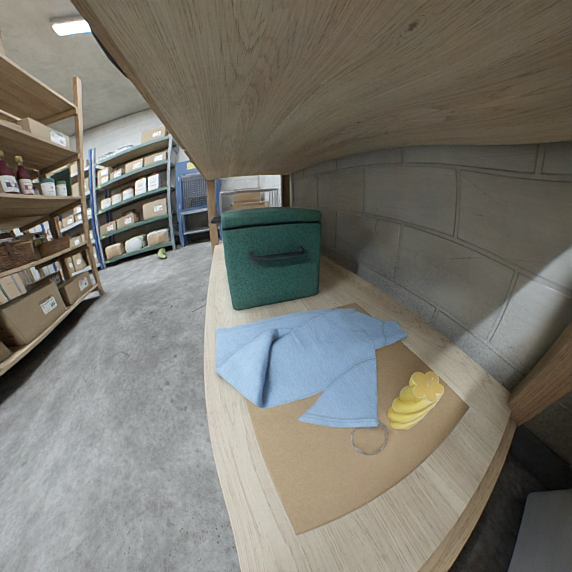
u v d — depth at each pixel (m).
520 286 0.188
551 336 0.107
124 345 0.592
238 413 0.275
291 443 0.226
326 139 0.468
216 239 1.412
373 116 0.249
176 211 2.361
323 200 1.055
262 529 0.083
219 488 0.209
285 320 0.533
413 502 0.089
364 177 0.687
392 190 0.567
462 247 0.360
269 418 0.271
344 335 0.431
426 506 0.077
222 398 0.301
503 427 0.118
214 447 0.203
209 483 0.215
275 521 0.096
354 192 0.777
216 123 0.286
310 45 0.073
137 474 0.164
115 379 0.414
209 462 0.272
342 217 0.918
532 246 0.145
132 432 0.266
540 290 0.136
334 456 0.199
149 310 0.878
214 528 0.115
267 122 0.331
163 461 0.229
